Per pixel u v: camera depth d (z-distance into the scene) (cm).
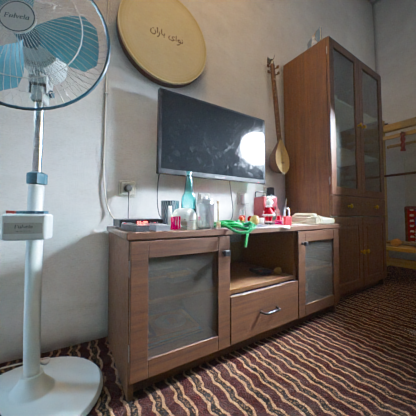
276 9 174.9
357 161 158.1
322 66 146.1
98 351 90.8
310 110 152.9
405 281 187.0
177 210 90.1
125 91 110.6
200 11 136.2
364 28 259.3
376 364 83.3
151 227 78.0
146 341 67.9
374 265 167.1
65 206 95.3
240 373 78.8
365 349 92.8
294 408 64.4
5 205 84.8
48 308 90.8
